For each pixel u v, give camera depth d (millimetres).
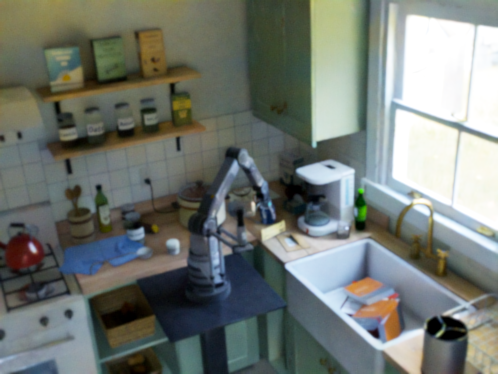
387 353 2298
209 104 3488
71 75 2934
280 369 3421
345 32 2918
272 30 3165
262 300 2696
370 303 2742
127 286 3398
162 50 3103
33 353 2782
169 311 2653
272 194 3684
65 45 3017
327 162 3231
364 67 3041
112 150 3311
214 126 3544
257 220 3374
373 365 2394
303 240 3129
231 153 2732
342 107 3064
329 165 3171
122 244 3179
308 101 3001
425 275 2796
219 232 2409
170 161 3493
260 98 3491
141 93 3281
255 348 3464
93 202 3365
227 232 2320
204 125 3512
